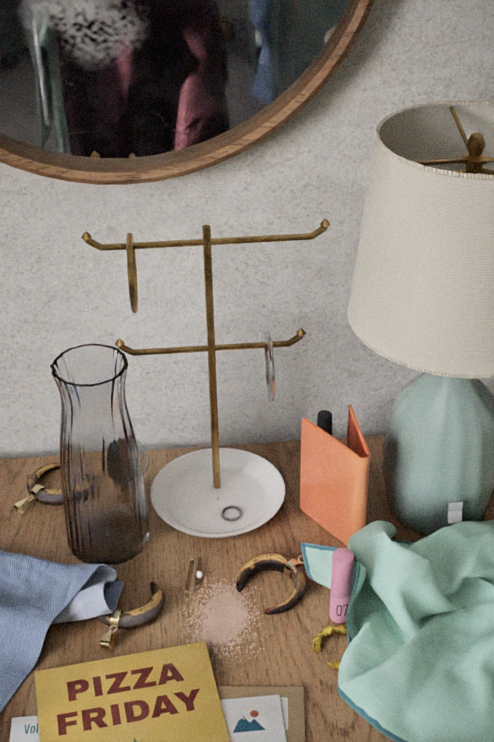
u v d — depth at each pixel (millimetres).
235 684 862
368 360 1121
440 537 947
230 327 1084
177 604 939
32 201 989
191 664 873
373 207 839
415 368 849
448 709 821
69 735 815
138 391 1119
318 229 912
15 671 875
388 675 836
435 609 889
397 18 921
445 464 946
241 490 1057
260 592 949
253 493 1053
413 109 885
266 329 1089
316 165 992
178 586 958
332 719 831
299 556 969
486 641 848
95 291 1048
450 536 948
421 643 859
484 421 942
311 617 923
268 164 988
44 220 1001
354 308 898
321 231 911
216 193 1000
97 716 830
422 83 956
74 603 906
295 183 1001
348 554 883
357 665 858
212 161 946
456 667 859
